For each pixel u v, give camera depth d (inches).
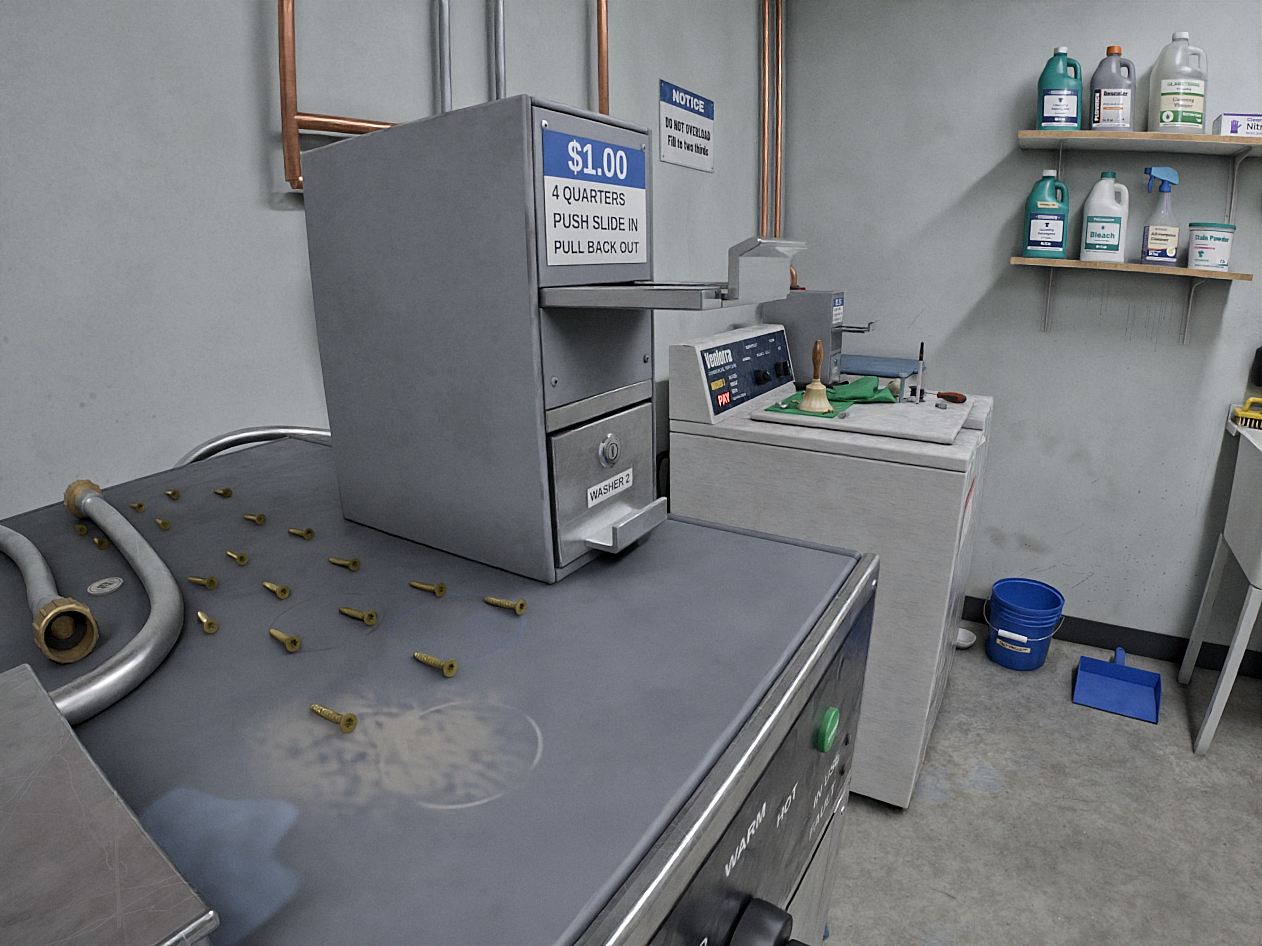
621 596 15.01
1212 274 60.68
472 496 16.09
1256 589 56.11
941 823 58.32
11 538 16.06
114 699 10.42
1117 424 76.98
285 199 32.51
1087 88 68.36
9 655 11.69
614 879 7.84
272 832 8.22
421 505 17.27
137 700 10.77
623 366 16.75
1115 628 82.71
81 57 22.37
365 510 18.78
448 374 15.41
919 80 78.06
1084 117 69.54
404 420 16.72
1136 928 44.37
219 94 28.15
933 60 76.44
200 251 29.15
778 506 57.86
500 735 10.48
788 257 14.23
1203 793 57.03
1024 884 50.48
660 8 58.78
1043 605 84.03
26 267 22.46
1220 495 72.11
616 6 53.19
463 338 14.84
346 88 34.12
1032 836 55.47
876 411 60.05
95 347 25.64
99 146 23.99
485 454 15.45
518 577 15.96
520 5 43.95
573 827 8.64
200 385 30.34
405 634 13.43
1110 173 66.32
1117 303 73.46
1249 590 57.08
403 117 37.83
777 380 72.26
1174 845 51.64
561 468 15.09
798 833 13.92
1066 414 80.02
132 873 4.95
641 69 57.89
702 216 71.89
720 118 72.16
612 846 8.32
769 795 11.18
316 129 31.72
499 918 7.21
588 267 14.91
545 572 15.45
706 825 8.78
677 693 11.56
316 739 10.19
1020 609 78.37
